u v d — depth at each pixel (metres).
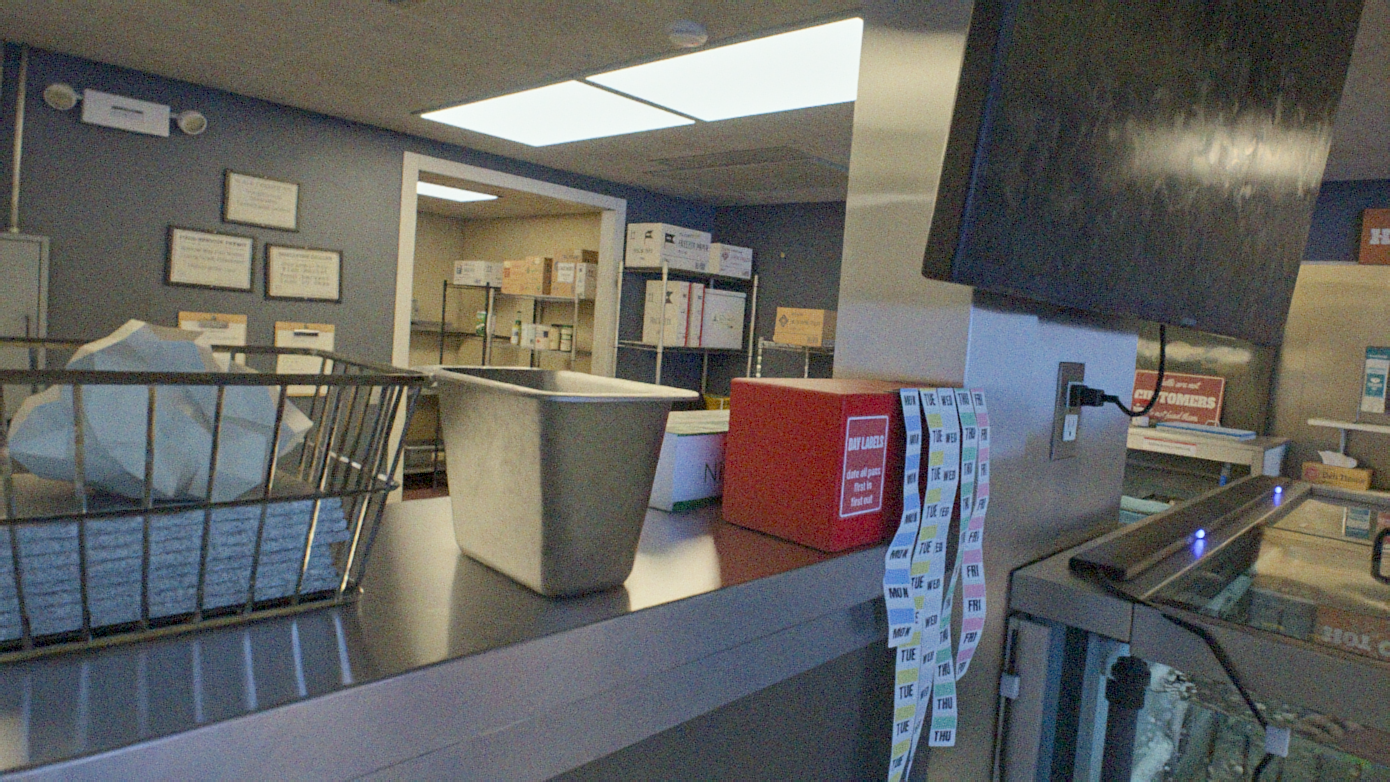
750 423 0.617
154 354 0.365
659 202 5.051
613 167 4.295
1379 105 2.298
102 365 0.347
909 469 0.611
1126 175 0.641
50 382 0.288
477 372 0.516
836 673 0.627
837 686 0.630
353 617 0.382
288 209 3.458
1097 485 1.044
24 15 2.404
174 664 0.317
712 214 5.409
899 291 0.787
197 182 3.200
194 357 0.380
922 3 0.772
